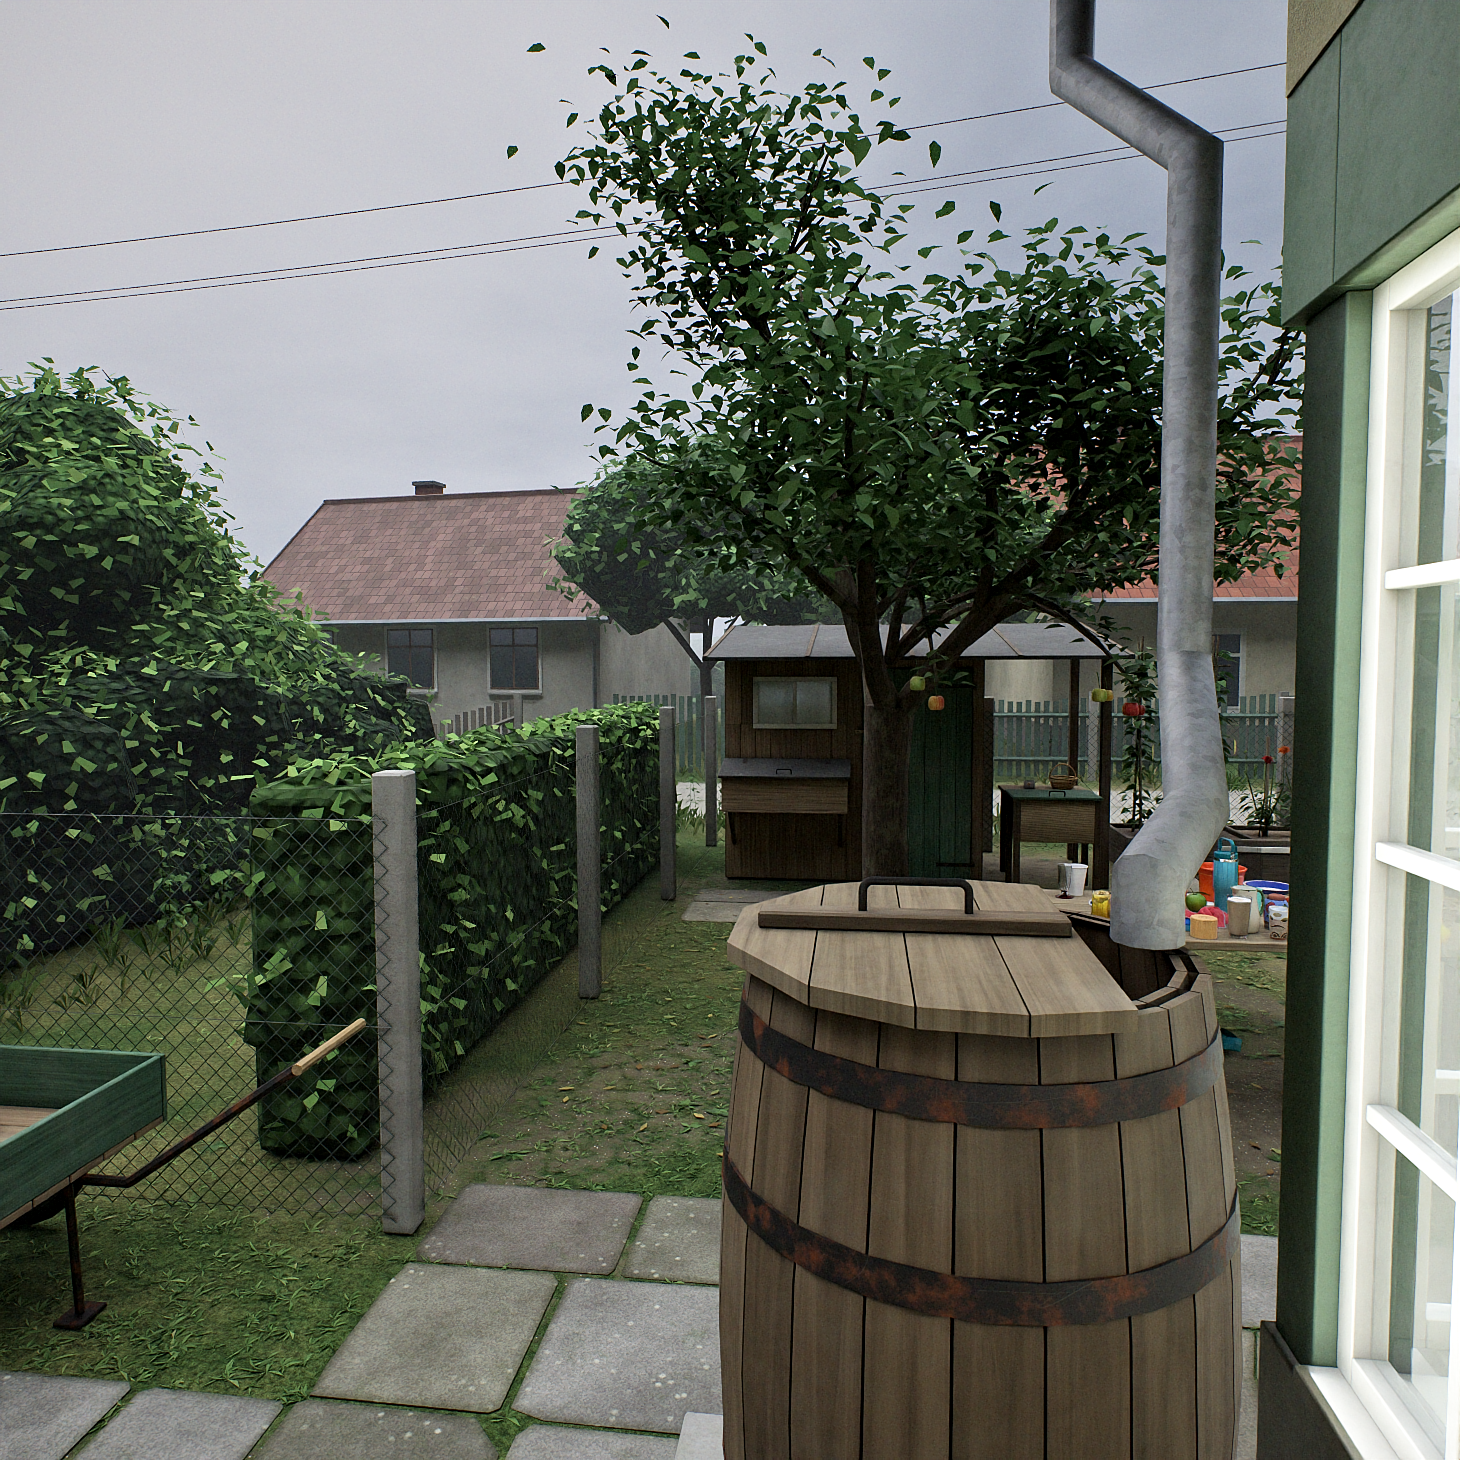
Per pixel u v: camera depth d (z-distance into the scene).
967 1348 0.909
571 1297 2.811
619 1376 2.500
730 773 7.798
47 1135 2.574
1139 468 4.532
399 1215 3.117
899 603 5.205
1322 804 1.310
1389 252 1.136
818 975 1.001
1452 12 0.989
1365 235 1.158
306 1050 3.478
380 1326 2.690
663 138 5.355
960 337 4.339
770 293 3.906
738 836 8.172
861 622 5.085
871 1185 0.954
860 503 3.382
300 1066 2.430
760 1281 1.043
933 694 7.883
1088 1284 0.905
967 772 7.883
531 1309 2.759
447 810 4.159
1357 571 1.267
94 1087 3.030
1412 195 1.059
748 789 7.784
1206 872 4.240
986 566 4.941
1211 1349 0.969
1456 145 0.981
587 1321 2.708
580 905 5.288
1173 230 1.521
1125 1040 0.933
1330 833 1.291
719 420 4.304
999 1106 0.913
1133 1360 0.913
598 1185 3.415
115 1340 2.642
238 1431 2.326
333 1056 3.436
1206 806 1.233
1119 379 4.183
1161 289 3.873
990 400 4.517
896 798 5.538
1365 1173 1.270
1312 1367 1.325
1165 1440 0.932
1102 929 1.282
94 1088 3.030
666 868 7.492
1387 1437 1.197
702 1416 1.581
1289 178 1.364
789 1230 1.004
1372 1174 1.269
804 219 5.048
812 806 7.725
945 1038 0.930
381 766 4.066
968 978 0.990
